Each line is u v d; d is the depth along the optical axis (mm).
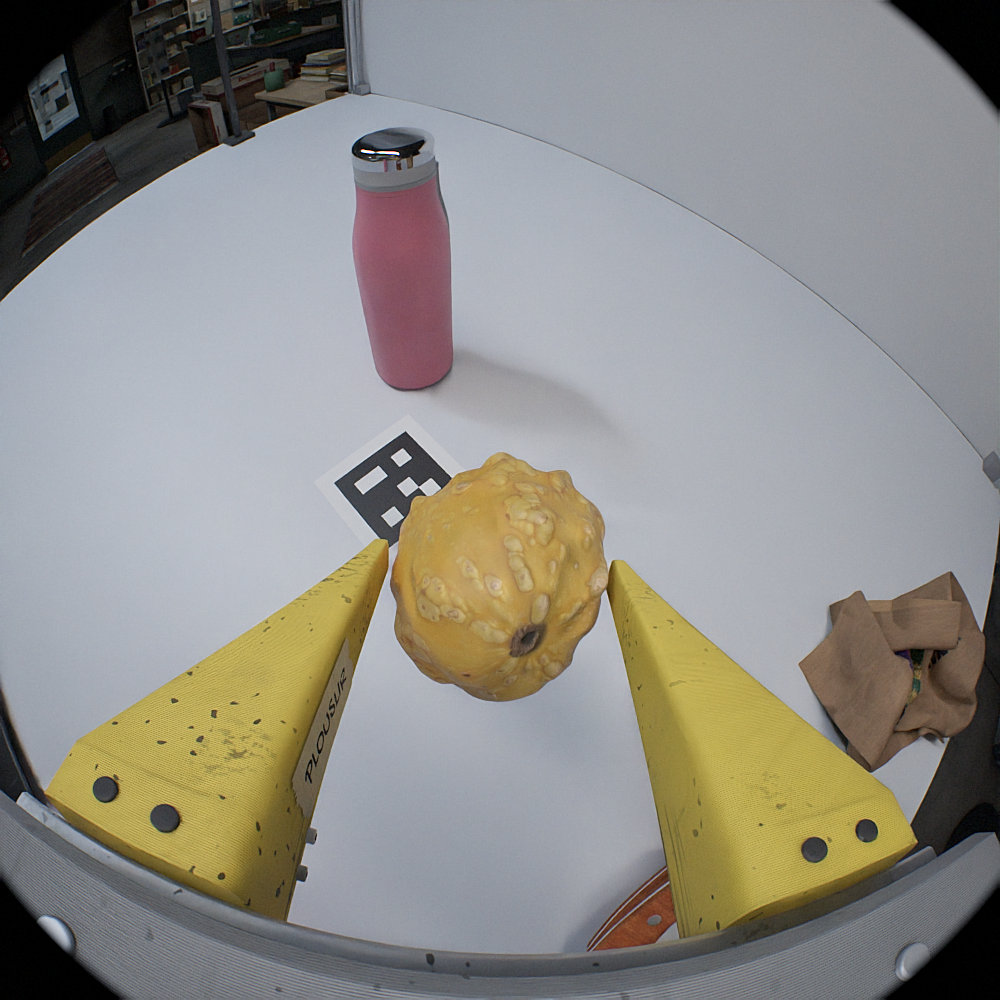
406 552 127
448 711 305
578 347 456
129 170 2623
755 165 485
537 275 505
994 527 398
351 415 407
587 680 319
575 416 418
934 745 282
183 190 636
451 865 255
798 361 479
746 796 55
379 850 256
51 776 230
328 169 633
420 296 328
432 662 116
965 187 264
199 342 446
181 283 496
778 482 401
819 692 307
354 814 267
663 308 495
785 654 330
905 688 240
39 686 266
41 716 254
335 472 381
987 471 431
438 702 308
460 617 107
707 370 456
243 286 488
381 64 764
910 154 300
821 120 363
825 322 523
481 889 248
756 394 447
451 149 668
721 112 457
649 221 585
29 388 417
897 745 285
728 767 61
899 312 459
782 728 68
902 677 244
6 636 278
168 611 318
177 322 461
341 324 458
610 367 447
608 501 383
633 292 503
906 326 462
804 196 464
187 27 3166
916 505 402
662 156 578
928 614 252
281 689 69
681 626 101
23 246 2220
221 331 453
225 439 391
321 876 242
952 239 327
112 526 345
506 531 112
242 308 470
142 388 416
